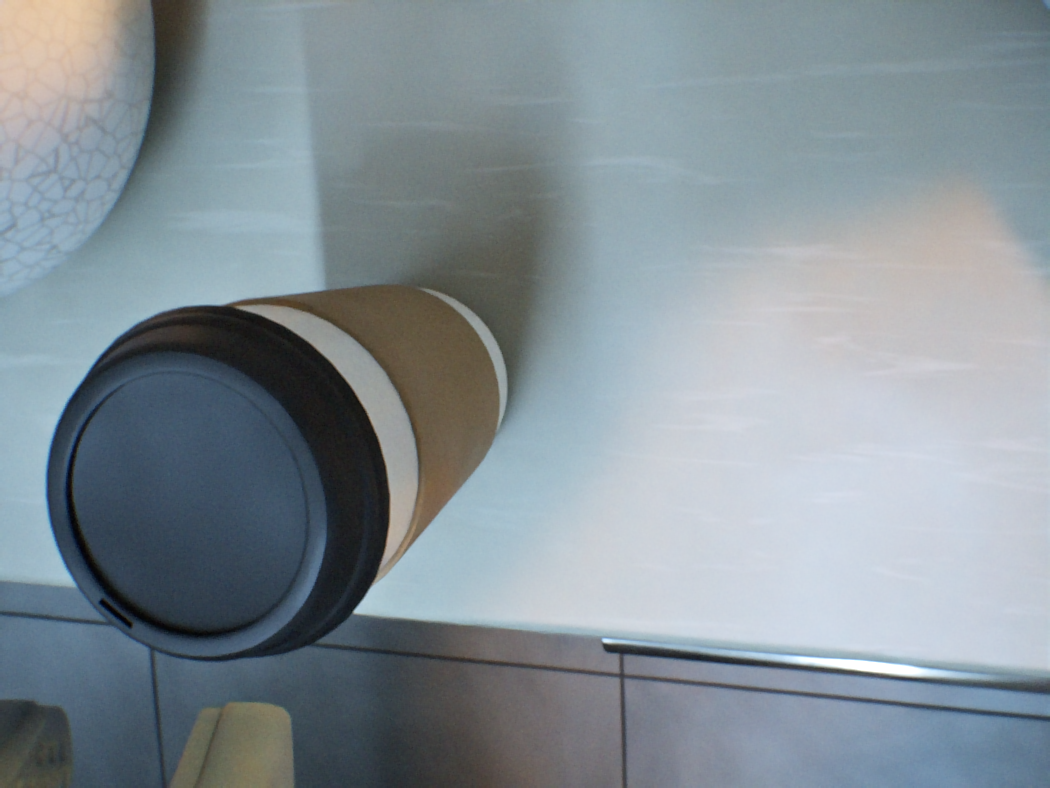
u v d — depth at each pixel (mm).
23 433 433
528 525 389
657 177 361
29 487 436
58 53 343
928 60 336
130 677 1366
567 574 389
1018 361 343
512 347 381
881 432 356
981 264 341
